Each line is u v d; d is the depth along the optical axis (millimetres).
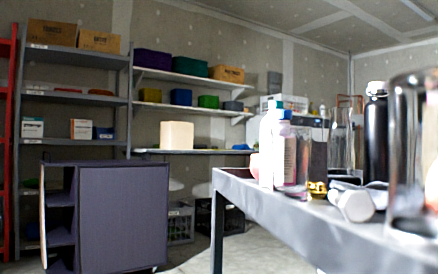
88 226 1833
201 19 3604
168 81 3361
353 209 360
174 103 3162
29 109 2584
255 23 4072
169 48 3369
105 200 1899
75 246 1775
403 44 4511
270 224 379
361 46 4807
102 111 2962
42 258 1955
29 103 2583
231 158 3851
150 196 2083
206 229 3159
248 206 473
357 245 211
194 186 3544
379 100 662
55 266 1915
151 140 3247
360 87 5172
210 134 3672
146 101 2955
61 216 2737
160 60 3019
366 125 680
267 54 4208
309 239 281
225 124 3799
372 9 3437
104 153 2972
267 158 659
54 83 2707
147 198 2070
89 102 2674
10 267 2007
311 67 4738
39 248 2228
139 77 3007
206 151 2796
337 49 5029
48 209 2672
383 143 649
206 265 2303
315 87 4791
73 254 1839
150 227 2082
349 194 363
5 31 2454
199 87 3586
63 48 2344
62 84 2749
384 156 648
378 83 666
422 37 4143
